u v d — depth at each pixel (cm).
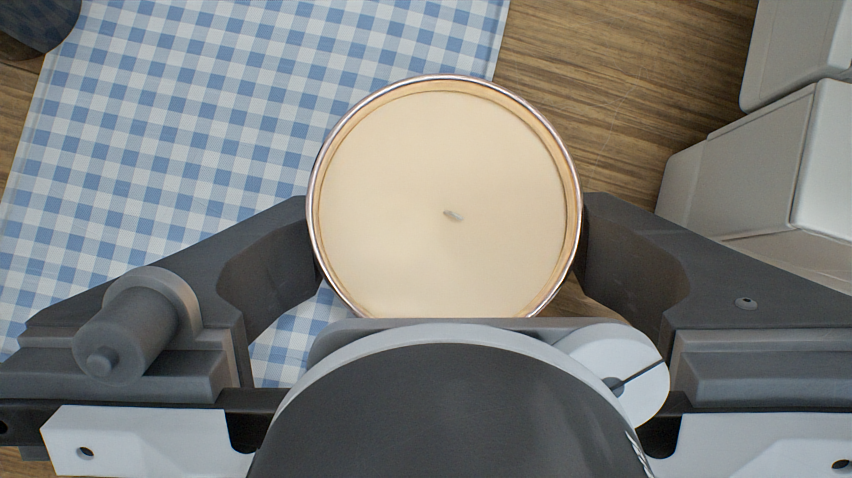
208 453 8.2
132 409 9.2
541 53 22.0
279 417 7.1
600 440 5.9
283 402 7.6
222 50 21.3
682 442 8.2
